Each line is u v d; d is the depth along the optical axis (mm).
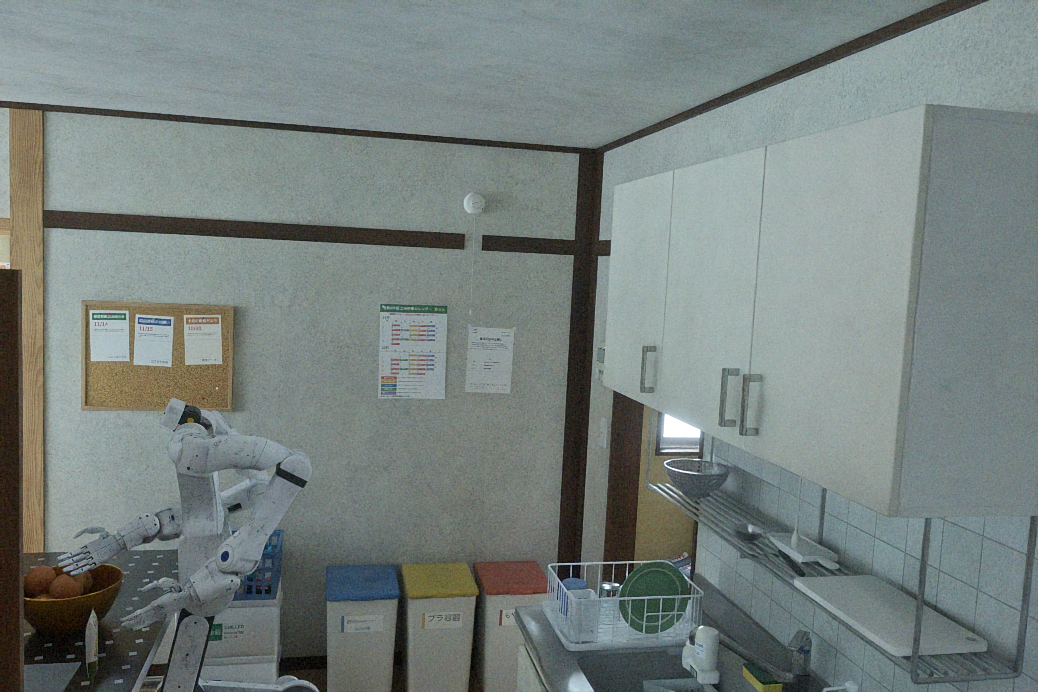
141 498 3578
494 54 2221
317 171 3598
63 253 3421
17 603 1454
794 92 2209
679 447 4149
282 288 3615
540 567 3860
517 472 3918
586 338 3916
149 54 2410
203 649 2519
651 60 2204
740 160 1719
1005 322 1244
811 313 1449
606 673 2282
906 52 1777
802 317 1476
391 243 3682
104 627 2525
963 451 1251
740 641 2360
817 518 2041
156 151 3457
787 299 1526
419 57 2292
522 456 3916
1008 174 1220
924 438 1234
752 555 1949
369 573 3674
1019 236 1235
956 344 1230
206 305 3540
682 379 1971
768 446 1578
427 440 3814
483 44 2126
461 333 3798
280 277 3609
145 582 2883
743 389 1609
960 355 1233
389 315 3720
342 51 2267
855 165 1338
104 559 2608
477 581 3791
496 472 3897
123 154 3432
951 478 1251
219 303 3567
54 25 2144
